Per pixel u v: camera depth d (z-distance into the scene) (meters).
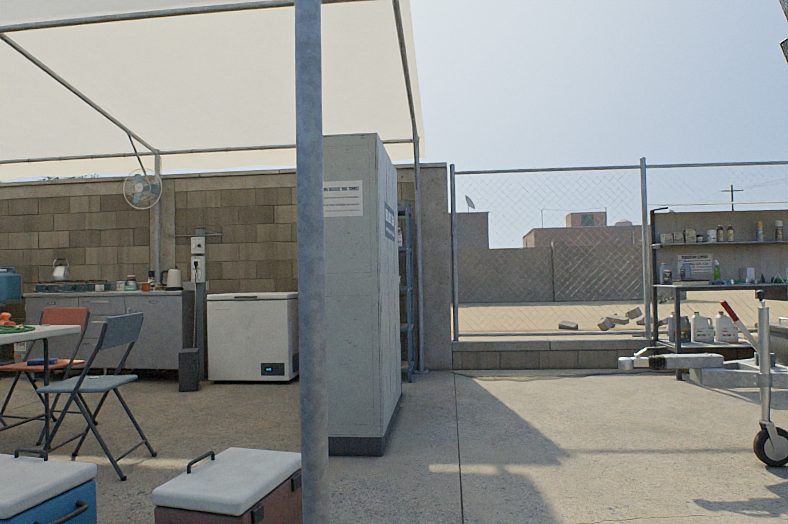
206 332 5.611
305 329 1.147
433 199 5.658
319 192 1.164
